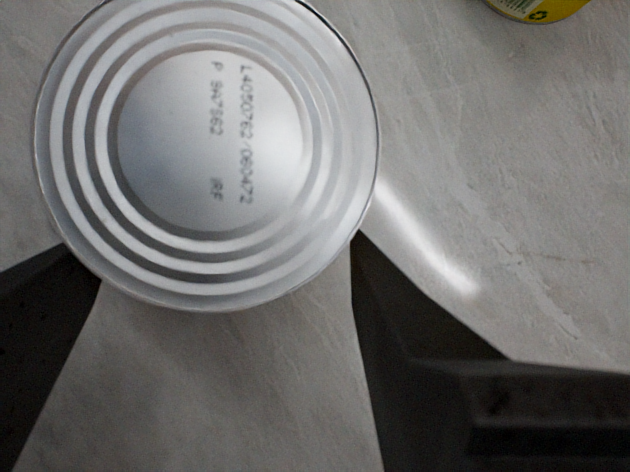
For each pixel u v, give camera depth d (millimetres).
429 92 210
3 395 94
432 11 211
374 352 95
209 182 100
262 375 200
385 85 208
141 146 99
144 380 196
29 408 102
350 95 104
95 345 194
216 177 100
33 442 191
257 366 200
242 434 199
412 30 210
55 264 106
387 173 208
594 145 217
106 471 193
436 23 211
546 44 216
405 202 208
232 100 101
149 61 100
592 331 215
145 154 99
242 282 101
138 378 195
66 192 98
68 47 99
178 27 101
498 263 212
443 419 57
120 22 100
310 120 103
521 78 215
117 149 99
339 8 207
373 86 208
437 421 59
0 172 192
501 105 213
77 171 98
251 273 101
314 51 104
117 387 195
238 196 101
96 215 98
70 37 99
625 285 217
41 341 104
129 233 99
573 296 215
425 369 62
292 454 201
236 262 101
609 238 217
